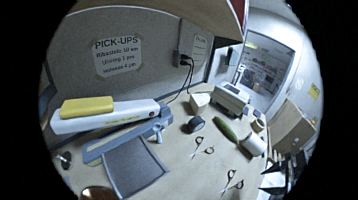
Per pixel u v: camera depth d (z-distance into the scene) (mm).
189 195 143
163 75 460
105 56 199
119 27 176
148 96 456
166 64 434
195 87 733
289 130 549
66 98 118
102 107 132
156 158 182
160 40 328
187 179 190
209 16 229
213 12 185
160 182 172
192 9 196
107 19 125
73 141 147
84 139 191
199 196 138
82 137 192
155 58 367
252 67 4986
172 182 177
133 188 105
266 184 135
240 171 195
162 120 313
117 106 184
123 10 141
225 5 119
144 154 192
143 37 265
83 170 91
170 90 571
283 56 1947
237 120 438
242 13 202
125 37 215
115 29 170
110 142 191
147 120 298
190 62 567
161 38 325
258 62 4337
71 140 139
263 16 628
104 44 172
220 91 481
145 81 394
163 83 492
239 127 391
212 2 124
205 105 417
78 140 169
